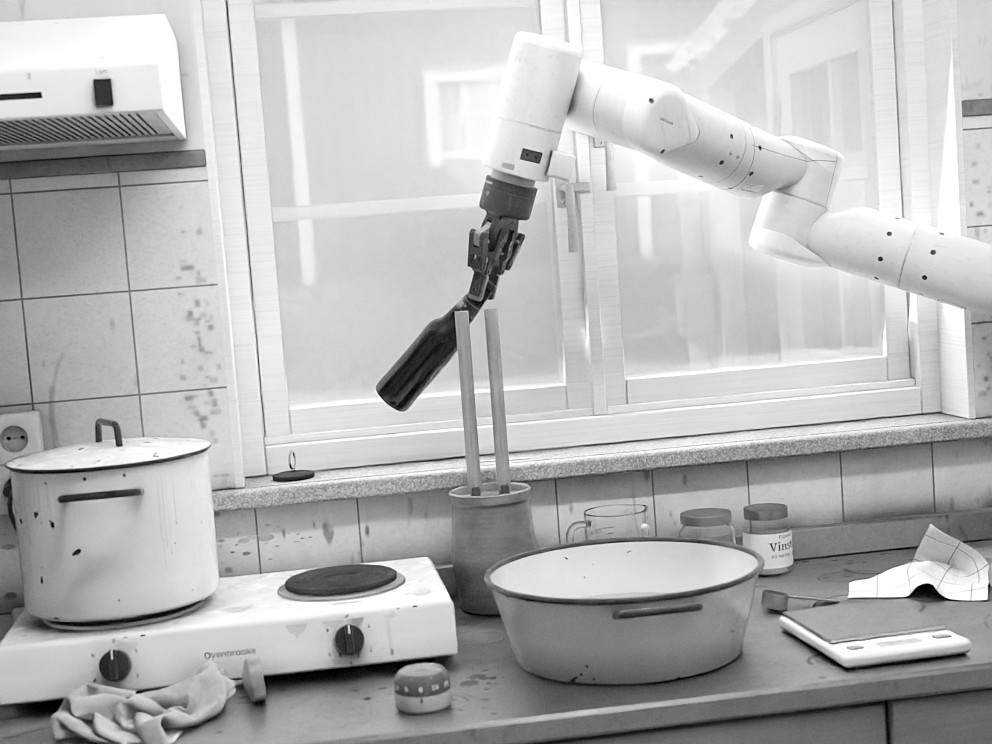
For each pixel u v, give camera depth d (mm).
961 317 2406
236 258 2326
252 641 1887
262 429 2354
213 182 2215
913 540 2386
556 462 2292
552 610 1779
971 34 2362
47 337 2198
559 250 2429
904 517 2385
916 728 1783
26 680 1847
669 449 2325
